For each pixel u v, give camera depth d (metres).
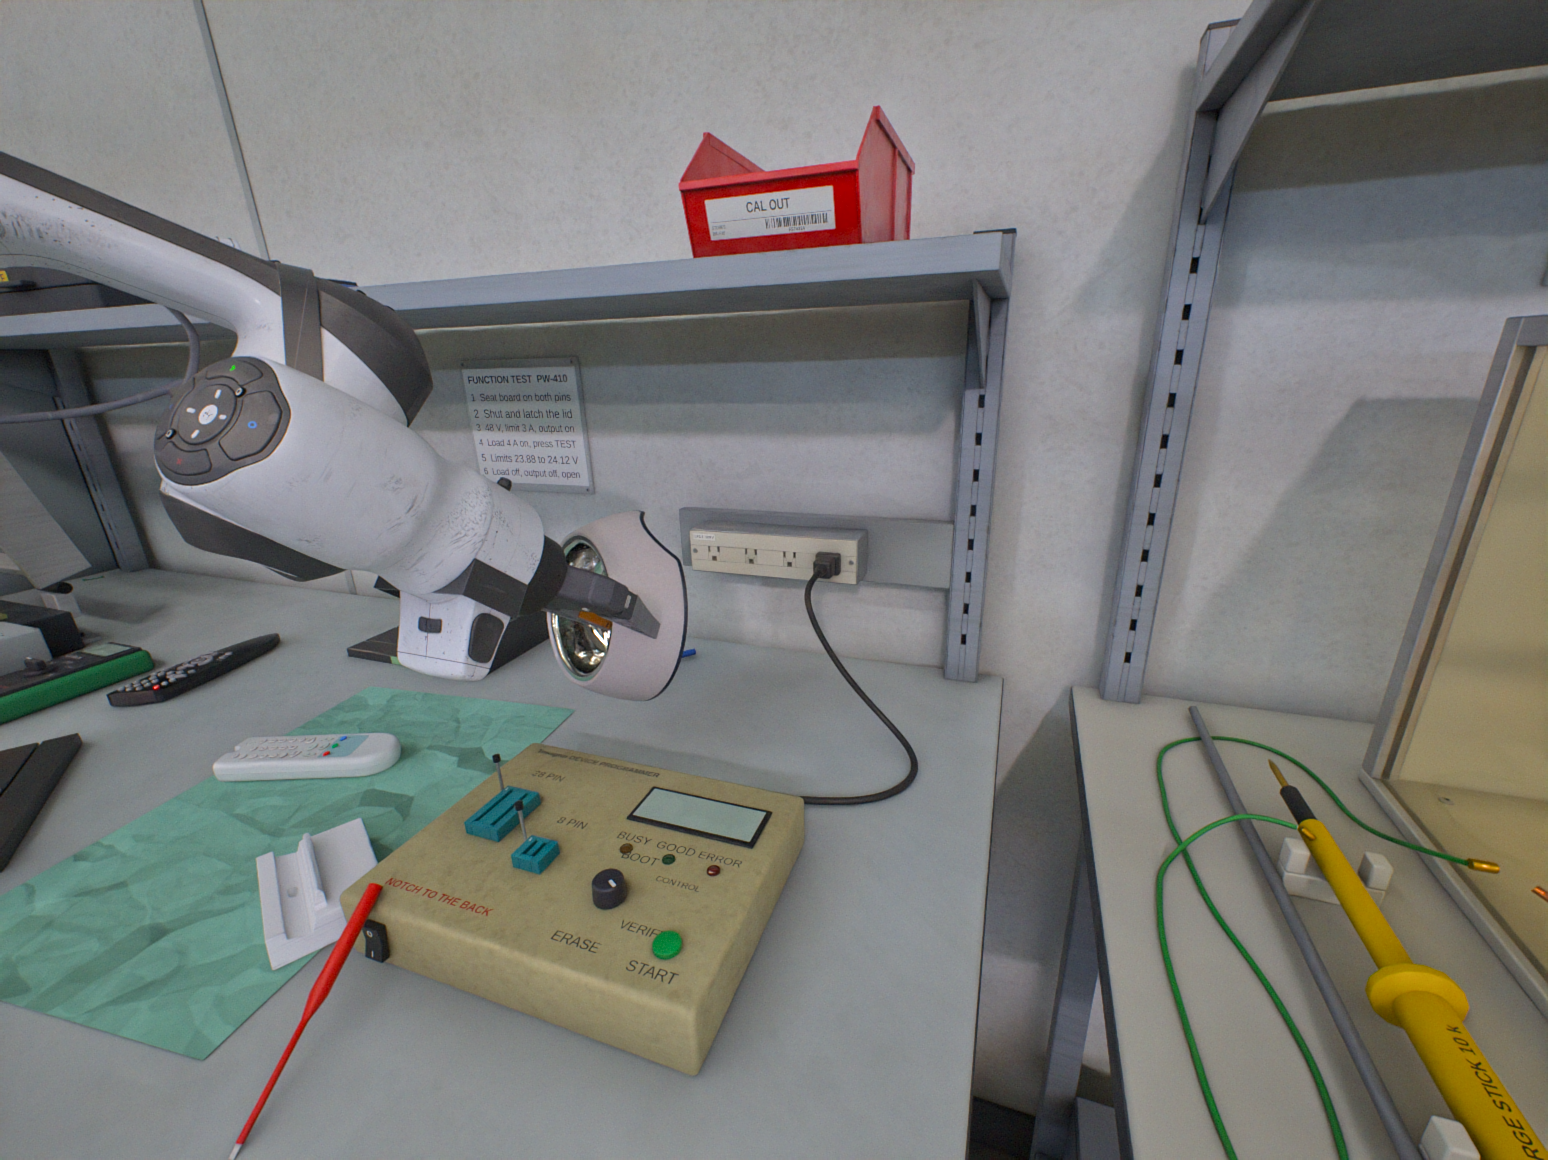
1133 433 0.707
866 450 0.811
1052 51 0.626
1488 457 0.493
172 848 0.563
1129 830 0.554
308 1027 0.407
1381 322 0.609
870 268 0.457
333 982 0.397
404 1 0.825
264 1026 0.408
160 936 0.475
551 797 0.533
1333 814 0.566
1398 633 0.684
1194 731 0.694
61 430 1.310
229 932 0.476
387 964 0.448
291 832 0.578
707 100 0.743
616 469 0.943
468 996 0.424
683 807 0.513
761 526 0.820
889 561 0.796
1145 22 0.597
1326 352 0.630
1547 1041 0.379
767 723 0.732
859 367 0.782
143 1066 0.387
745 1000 0.416
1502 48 0.462
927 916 0.474
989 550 0.800
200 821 0.596
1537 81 0.530
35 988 0.437
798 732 0.713
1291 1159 0.328
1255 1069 0.369
